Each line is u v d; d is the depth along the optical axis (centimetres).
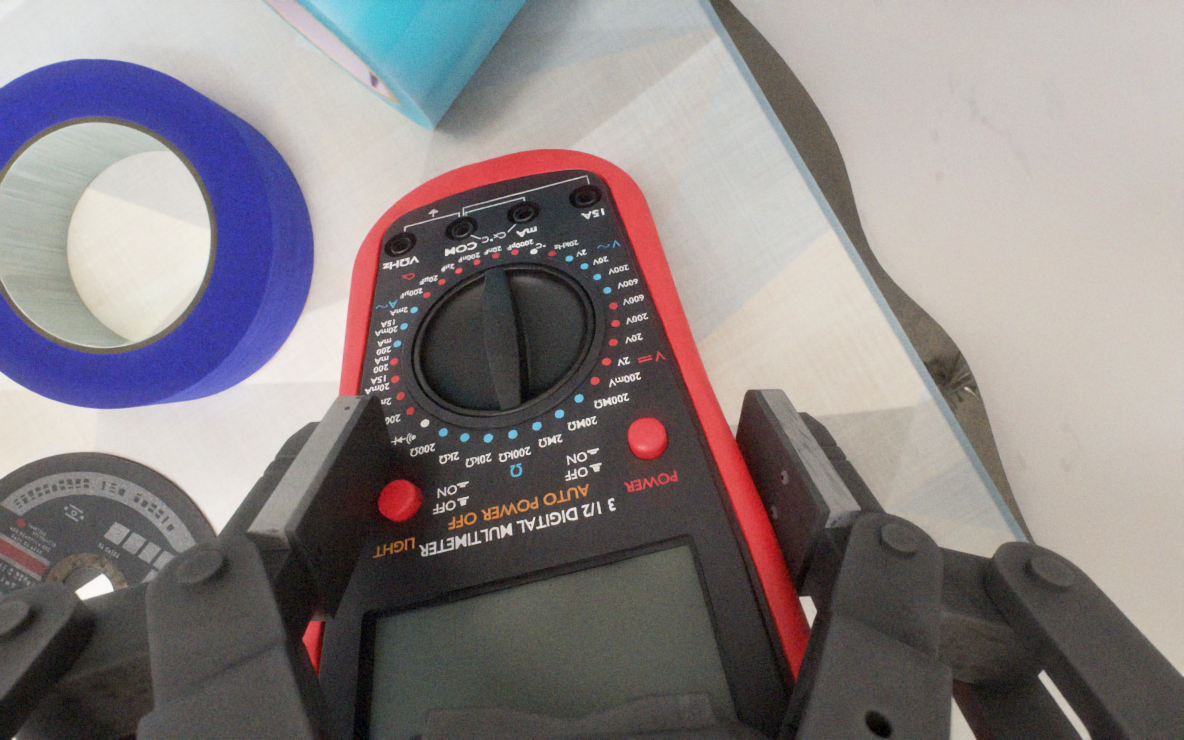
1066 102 10.5
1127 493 14.7
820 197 19.4
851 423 19.6
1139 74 9.1
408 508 10.2
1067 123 10.6
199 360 17.5
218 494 20.1
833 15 15.8
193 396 18.9
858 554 7.1
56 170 18.5
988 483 19.6
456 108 19.5
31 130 17.3
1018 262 13.6
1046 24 10.4
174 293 19.9
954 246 15.3
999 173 12.6
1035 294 14.1
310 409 20.0
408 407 11.9
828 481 8.5
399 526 10.3
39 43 19.6
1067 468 16.6
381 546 10.1
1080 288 12.7
